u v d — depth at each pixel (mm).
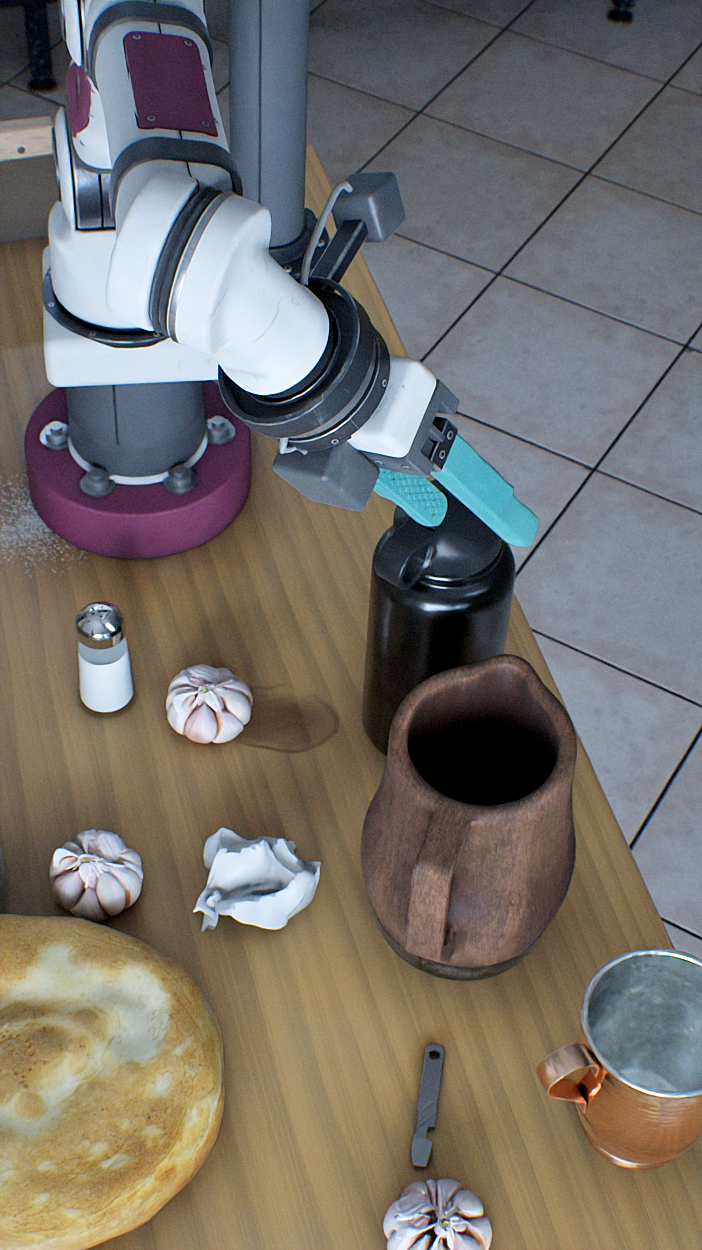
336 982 1187
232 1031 1162
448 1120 1128
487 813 1065
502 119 3118
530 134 3093
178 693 1300
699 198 2993
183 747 1305
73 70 1134
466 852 1086
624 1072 1140
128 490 1400
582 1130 1126
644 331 2775
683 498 2546
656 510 2529
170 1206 1087
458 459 852
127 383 1324
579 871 1248
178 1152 1068
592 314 2795
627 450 2604
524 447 2601
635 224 2943
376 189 817
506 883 1110
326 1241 1076
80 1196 1041
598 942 1213
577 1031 1170
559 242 2906
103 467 1402
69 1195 1041
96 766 1291
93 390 1348
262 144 1276
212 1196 1091
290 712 1328
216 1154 1108
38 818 1261
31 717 1317
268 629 1378
